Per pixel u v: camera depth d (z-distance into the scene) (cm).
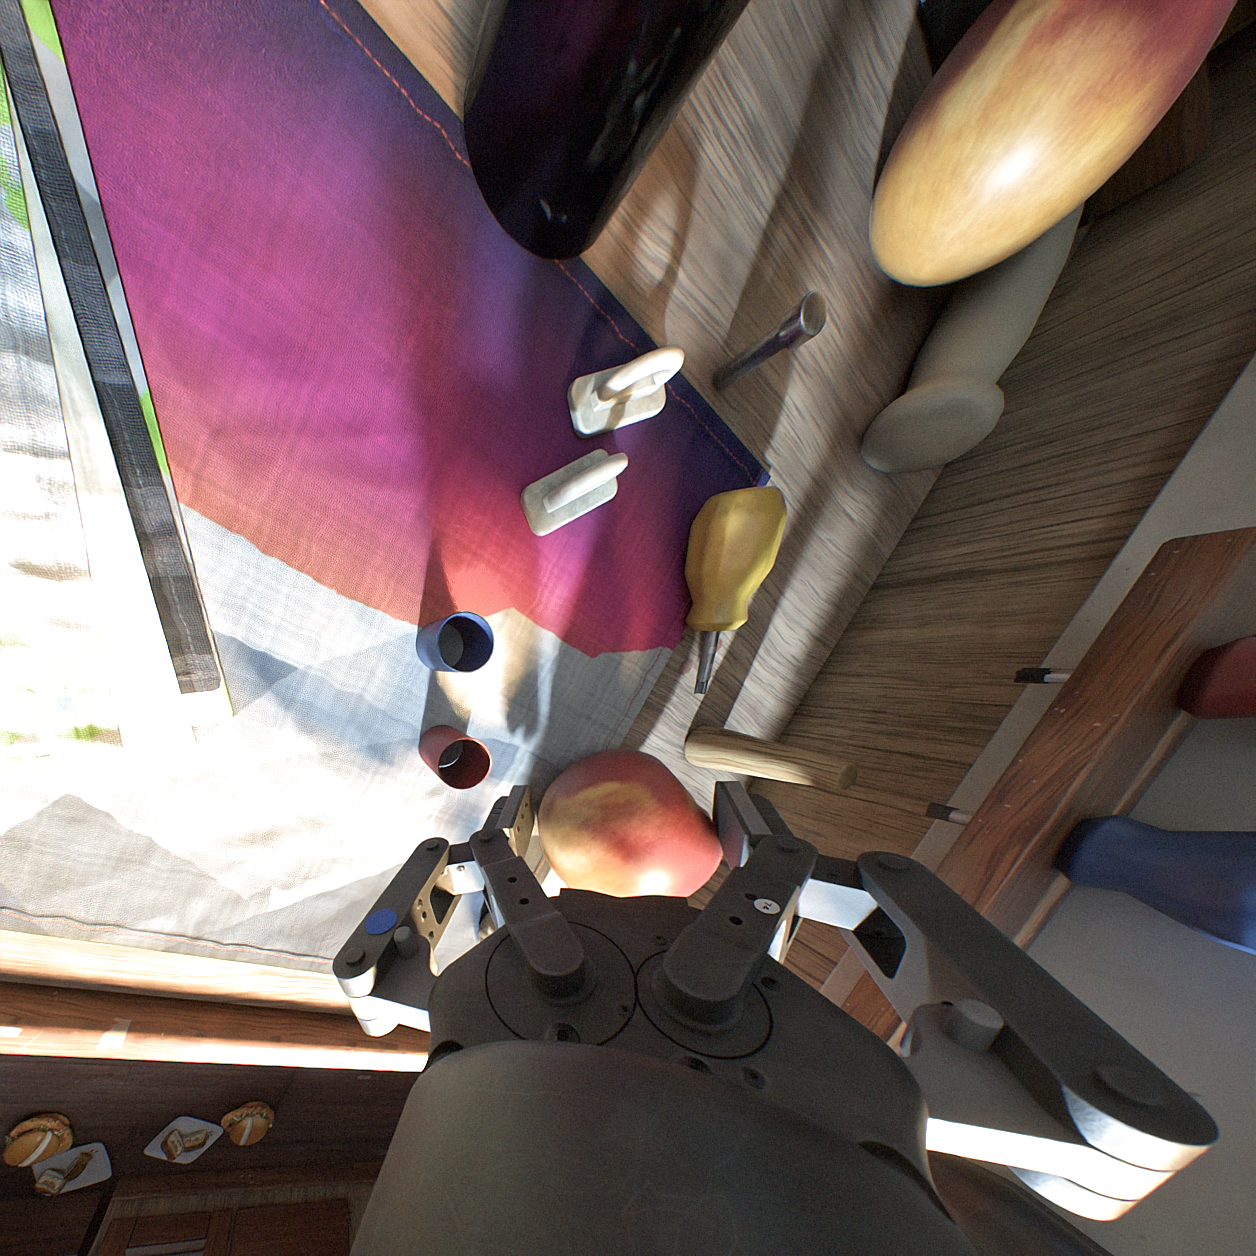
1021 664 17.2
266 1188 128.7
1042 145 12.7
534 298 13.8
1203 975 11.4
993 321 16.7
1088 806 12.0
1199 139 17.7
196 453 12.3
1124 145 12.7
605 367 15.2
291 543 13.7
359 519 14.1
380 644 15.5
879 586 23.1
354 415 13.2
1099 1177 5.5
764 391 17.7
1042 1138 5.5
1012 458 20.1
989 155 13.2
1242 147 17.4
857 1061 6.2
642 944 8.8
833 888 9.8
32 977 15.2
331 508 13.7
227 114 10.6
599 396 14.3
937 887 8.6
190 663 13.5
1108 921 12.9
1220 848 10.0
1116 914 12.8
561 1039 7.2
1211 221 17.4
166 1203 116.7
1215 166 17.9
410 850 18.4
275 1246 116.7
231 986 17.8
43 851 14.0
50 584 11.7
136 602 12.6
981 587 19.3
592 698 19.1
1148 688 11.0
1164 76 11.7
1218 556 10.8
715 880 24.6
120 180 10.3
